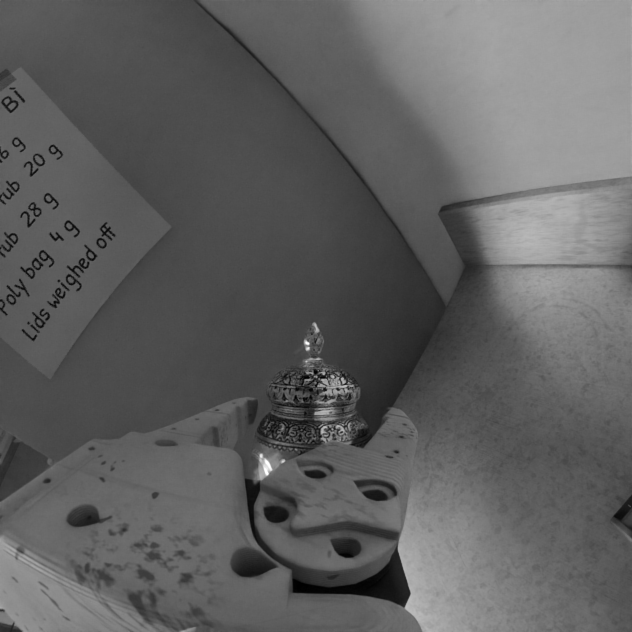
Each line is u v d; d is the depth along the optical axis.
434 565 0.156
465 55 0.155
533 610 0.089
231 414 0.086
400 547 0.184
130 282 0.228
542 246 0.248
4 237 0.146
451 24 0.137
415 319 0.465
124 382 0.230
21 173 0.145
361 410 0.415
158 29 0.185
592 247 0.200
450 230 0.328
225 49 0.235
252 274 0.300
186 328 0.265
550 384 0.190
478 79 0.168
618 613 0.056
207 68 0.230
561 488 0.134
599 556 0.086
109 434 0.221
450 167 0.272
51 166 0.162
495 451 0.191
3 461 0.836
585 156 0.157
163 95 0.212
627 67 0.081
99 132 0.184
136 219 0.222
